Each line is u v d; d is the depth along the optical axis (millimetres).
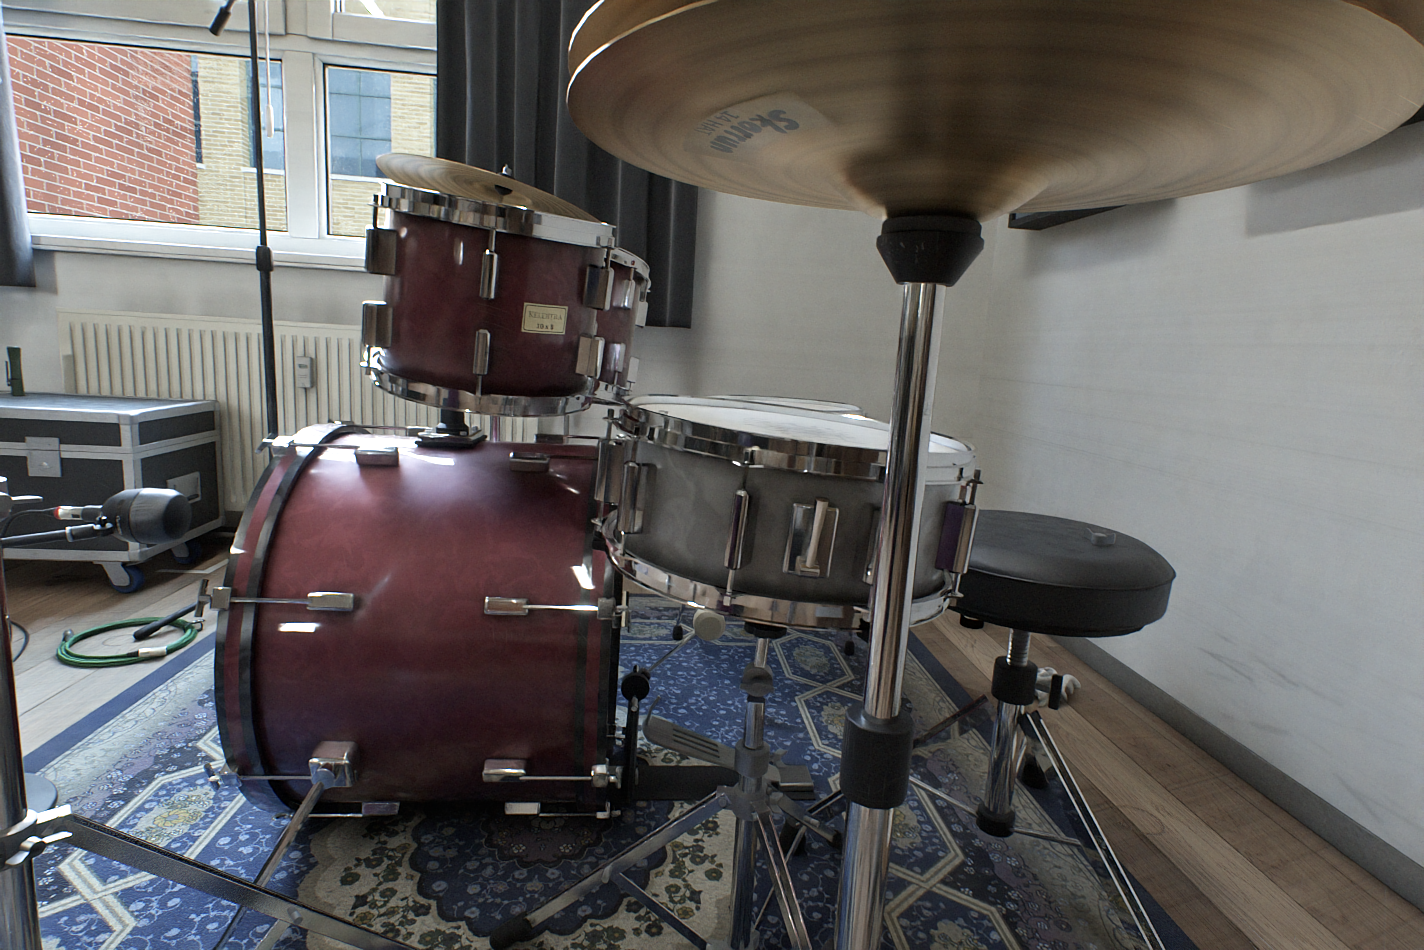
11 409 1840
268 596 913
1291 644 1334
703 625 1241
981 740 1497
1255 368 1440
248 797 974
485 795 1036
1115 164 328
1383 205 1201
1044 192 384
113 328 2237
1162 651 1660
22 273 2194
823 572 622
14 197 2157
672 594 675
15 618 1802
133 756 1267
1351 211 1256
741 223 2468
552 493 1027
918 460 383
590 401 918
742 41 246
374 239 806
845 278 2532
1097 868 939
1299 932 1035
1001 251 2513
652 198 2330
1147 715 1663
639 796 1236
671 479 675
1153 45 226
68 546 1912
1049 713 1643
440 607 933
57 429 1862
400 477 1020
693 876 1064
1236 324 1491
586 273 872
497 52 2204
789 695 1641
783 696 1634
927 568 700
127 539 1162
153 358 2262
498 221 776
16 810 556
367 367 846
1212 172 352
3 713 542
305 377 2288
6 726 544
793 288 2521
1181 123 280
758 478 634
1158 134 291
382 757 957
